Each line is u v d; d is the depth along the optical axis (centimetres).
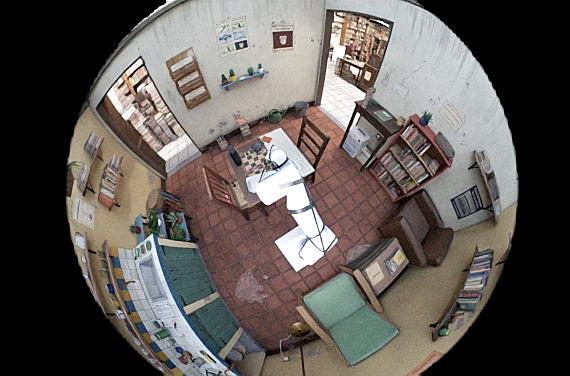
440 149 83.0
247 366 58.6
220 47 93.3
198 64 97.6
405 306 74.7
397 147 150.3
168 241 105.6
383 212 183.0
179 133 243.0
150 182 157.4
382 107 141.6
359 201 190.5
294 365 61.4
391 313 80.6
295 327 120.3
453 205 94.0
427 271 93.0
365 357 38.8
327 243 65.4
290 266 157.8
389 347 37.2
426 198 129.1
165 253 91.2
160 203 137.1
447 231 95.8
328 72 375.6
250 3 45.8
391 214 181.3
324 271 154.4
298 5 64.3
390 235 142.4
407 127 110.4
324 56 164.3
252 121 236.9
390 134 127.9
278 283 148.8
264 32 98.8
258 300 138.2
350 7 49.1
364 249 163.4
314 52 156.9
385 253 120.2
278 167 84.7
